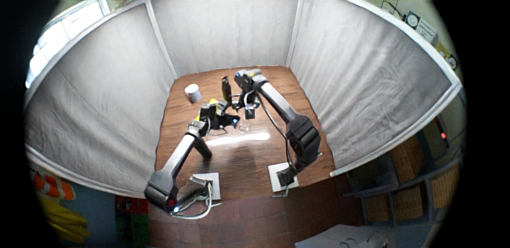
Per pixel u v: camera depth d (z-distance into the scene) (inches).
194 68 46.21
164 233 40.03
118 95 17.79
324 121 33.12
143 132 26.04
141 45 23.80
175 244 37.76
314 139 14.02
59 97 4.59
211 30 34.68
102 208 25.45
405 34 5.89
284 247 38.82
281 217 46.94
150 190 10.44
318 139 14.15
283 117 15.18
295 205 49.51
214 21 32.16
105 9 25.03
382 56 11.72
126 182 16.78
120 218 33.14
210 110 19.42
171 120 35.95
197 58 42.40
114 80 16.32
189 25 31.37
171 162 13.13
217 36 36.83
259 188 26.51
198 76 46.50
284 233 42.74
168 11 25.40
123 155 17.77
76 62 6.69
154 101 32.21
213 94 41.15
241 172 28.49
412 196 15.28
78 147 7.90
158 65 34.47
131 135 21.54
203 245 39.29
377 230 16.99
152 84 31.15
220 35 36.64
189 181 20.16
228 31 36.17
